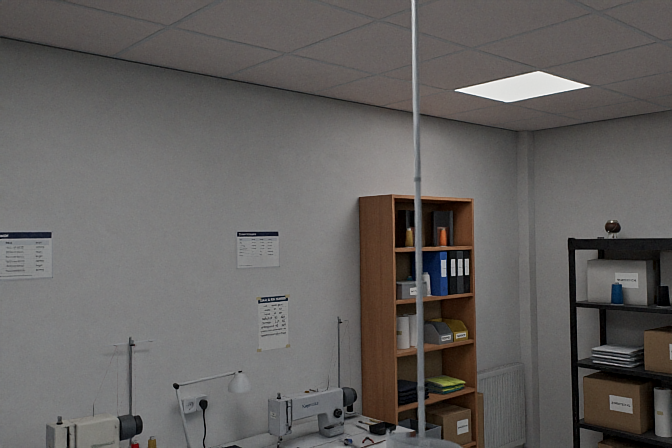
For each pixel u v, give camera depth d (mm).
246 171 3589
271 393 3666
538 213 5342
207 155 3427
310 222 3887
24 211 2820
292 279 3785
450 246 4452
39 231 2855
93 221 3017
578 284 5082
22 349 2802
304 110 3877
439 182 4707
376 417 4023
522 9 2495
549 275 5266
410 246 4141
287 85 3658
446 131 4775
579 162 5080
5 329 2760
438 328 4427
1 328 2749
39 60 2878
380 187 4296
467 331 4445
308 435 3544
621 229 4834
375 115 4281
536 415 5300
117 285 3085
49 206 2889
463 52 3058
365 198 4103
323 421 3520
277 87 3693
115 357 3071
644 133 4715
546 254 5287
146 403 3169
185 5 2405
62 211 2925
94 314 3010
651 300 4406
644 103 4317
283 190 3757
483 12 2520
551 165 5257
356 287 4128
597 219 4970
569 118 4802
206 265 3407
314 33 2744
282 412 3284
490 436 4876
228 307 3491
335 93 3874
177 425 3276
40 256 2855
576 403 4575
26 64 2841
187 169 3347
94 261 3015
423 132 4601
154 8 2433
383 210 3985
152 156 3220
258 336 3615
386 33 2757
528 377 5294
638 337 4741
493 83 3687
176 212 3299
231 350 3497
